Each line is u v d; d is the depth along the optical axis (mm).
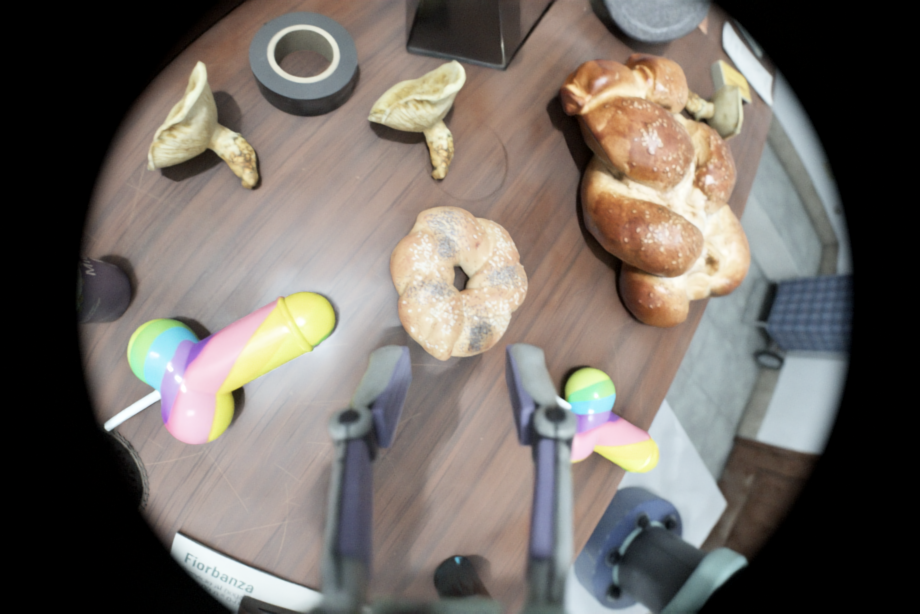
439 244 190
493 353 229
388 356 119
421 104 175
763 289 1649
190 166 172
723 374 1497
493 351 229
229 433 174
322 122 198
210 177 176
